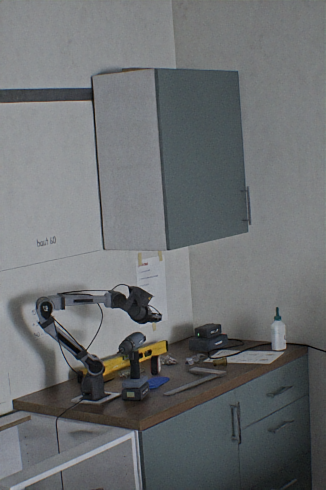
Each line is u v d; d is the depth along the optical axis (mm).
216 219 4084
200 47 4338
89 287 3968
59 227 3817
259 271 4312
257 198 4268
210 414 3579
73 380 3851
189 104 3914
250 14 4158
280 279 4252
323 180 4060
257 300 4339
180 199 3872
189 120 3915
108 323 4069
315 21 3975
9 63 3574
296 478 4140
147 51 4257
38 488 3549
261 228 4276
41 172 3728
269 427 3936
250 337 4387
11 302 3607
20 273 3644
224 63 4274
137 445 3258
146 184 3844
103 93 3914
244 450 3781
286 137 4139
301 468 4174
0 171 3551
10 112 3585
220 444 3639
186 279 4522
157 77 3744
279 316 4127
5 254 3579
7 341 3591
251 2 4147
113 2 4060
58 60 3792
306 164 4098
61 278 3830
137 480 3259
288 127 4126
